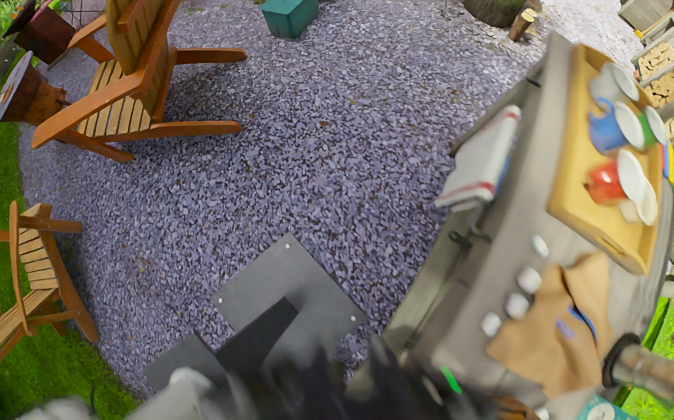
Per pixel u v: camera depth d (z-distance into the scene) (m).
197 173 1.171
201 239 1.125
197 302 1.102
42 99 0.827
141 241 1.134
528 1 1.296
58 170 1.229
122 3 0.371
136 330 1.082
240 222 1.130
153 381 0.373
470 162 0.521
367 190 1.146
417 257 1.095
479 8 1.166
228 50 1.141
